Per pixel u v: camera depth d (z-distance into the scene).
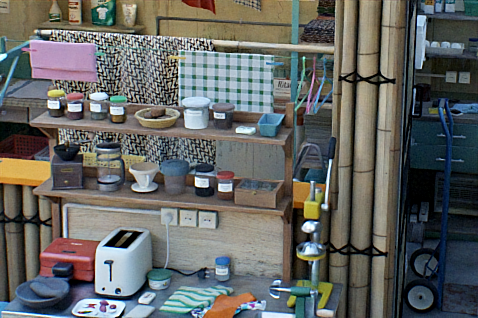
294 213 3.892
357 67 3.732
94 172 3.929
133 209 3.921
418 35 5.585
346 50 3.699
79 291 3.748
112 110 3.711
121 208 3.929
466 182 6.497
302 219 3.883
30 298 3.639
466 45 6.441
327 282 3.881
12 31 6.944
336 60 3.711
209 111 3.792
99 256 3.677
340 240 3.871
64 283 3.707
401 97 3.717
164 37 4.530
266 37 6.651
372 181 3.817
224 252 3.913
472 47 6.334
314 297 3.403
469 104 6.337
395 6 3.632
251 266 3.907
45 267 3.823
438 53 6.289
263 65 4.087
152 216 3.929
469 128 6.082
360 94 3.734
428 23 6.450
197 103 3.651
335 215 3.855
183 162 3.788
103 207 3.939
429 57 6.498
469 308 5.383
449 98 6.537
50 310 3.593
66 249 3.854
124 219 3.953
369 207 3.835
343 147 3.784
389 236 3.828
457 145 6.118
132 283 3.697
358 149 3.783
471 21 6.401
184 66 4.144
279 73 6.691
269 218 3.849
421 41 5.589
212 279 3.881
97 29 6.622
